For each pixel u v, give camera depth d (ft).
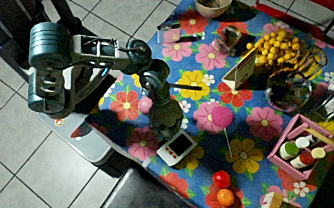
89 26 7.210
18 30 3.582
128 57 2.452
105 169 5.889
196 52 3.912
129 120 3.640
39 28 2.247
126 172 4.373
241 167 3.321
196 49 3.929
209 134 3.491
